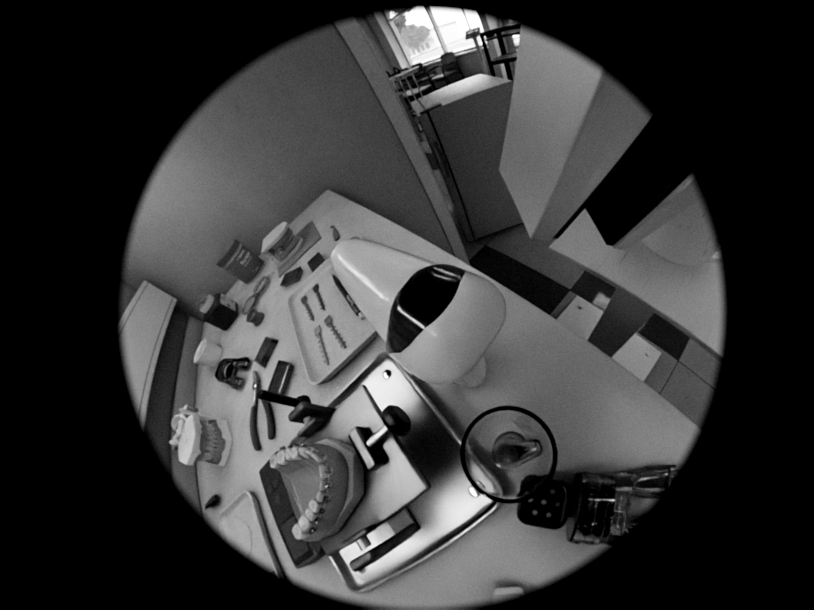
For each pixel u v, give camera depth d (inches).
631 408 5.08
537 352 7.11
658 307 9.82
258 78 13.85
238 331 16.91
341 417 6.56
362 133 23.13
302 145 20.35
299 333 12.20
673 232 9.35
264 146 18.19
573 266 43.97
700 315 8.39
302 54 14.48
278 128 17.94
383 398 8.45
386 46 156.36
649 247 11.35
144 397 9.96
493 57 112.74
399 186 30.07
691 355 26.32
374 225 15.22
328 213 20.15
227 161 16.81
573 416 5.74
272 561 6.03
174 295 19.51
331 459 4.93
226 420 12.12
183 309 20.91
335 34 14.56
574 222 14.78
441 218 37.51
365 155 24.95
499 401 6.87
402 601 4.49
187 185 15.48
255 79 13.75
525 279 47.42
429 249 11.66
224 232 20.28
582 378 6.12
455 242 42.84
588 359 6.29
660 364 28.61
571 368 6.40
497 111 32.63
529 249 50.65
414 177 30.53
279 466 5.14
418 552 5.23
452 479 6.12
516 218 53.43
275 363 12.50
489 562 4.53
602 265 12.44
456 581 4.48
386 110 22.67
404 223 34.13
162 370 14.37
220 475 10.03
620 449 4.73
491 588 4.06
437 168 88.20
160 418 11.52
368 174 26.62
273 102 16.11
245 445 10.34
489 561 4.55
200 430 9.49
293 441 8.71
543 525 4.22
